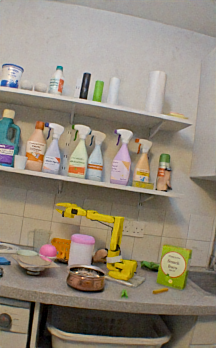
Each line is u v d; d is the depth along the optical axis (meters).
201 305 0.987
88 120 1.589
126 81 1.623
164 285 1.192
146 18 1.645
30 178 1.541
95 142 1.490
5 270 1.063
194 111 1.665
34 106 1.518
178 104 1.655
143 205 1.608
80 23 1.605
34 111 1.557
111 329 1.493
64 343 1.039
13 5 1.563
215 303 1.018
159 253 1.603
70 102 1.345
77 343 1.038
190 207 1.640
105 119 1.601
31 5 1.575
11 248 1.411
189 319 1.079
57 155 1.346
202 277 1.506
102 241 1.568
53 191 1.553
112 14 1.631
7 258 1.226
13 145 1.403
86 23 1.610
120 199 1.594
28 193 1.532
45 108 1.531
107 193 1.587
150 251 1.597
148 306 0.963
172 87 1.655
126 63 1.628
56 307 1.324
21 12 1.567
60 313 1.338
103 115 1.503
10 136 1.458
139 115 1.390
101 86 1.462
